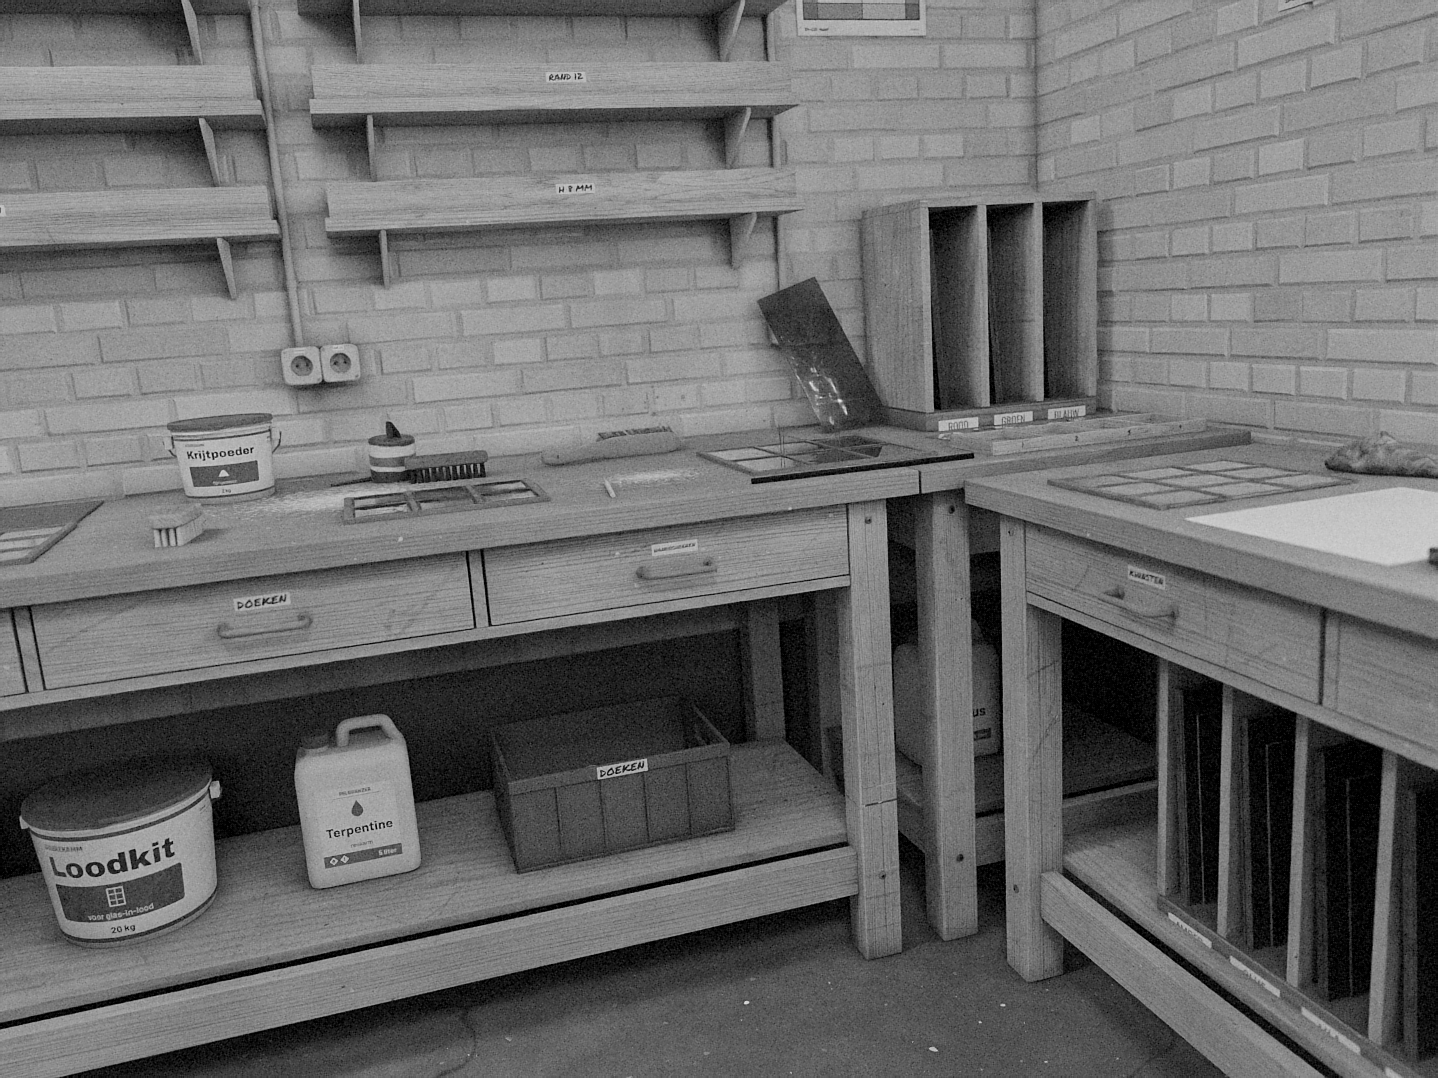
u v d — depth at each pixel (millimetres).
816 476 1880
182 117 1970
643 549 1804
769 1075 1779
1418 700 1153
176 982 1770
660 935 1954
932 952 2076
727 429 2527
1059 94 2529
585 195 2198
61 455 2144
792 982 2014
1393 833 1325
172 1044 1738
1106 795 2199
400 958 1823
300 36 2144
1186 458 1937
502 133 2280
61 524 1870
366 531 1665
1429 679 1138
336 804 1973
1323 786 1428
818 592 2516
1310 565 1215
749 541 1855
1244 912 1592
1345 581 1169
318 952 1829
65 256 2091
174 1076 1873
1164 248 2266
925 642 2029
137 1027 1719
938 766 2040
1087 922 1811
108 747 2256
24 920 1961
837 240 2528
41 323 2098
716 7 2285
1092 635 2652
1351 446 1702
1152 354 2343
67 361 2120
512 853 2049
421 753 2445
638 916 1936
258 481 2044
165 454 2197
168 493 2213
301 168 2182
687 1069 1805
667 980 2045
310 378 2203
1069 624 2735
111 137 2080
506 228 2280
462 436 2361
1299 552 1272
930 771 2074
